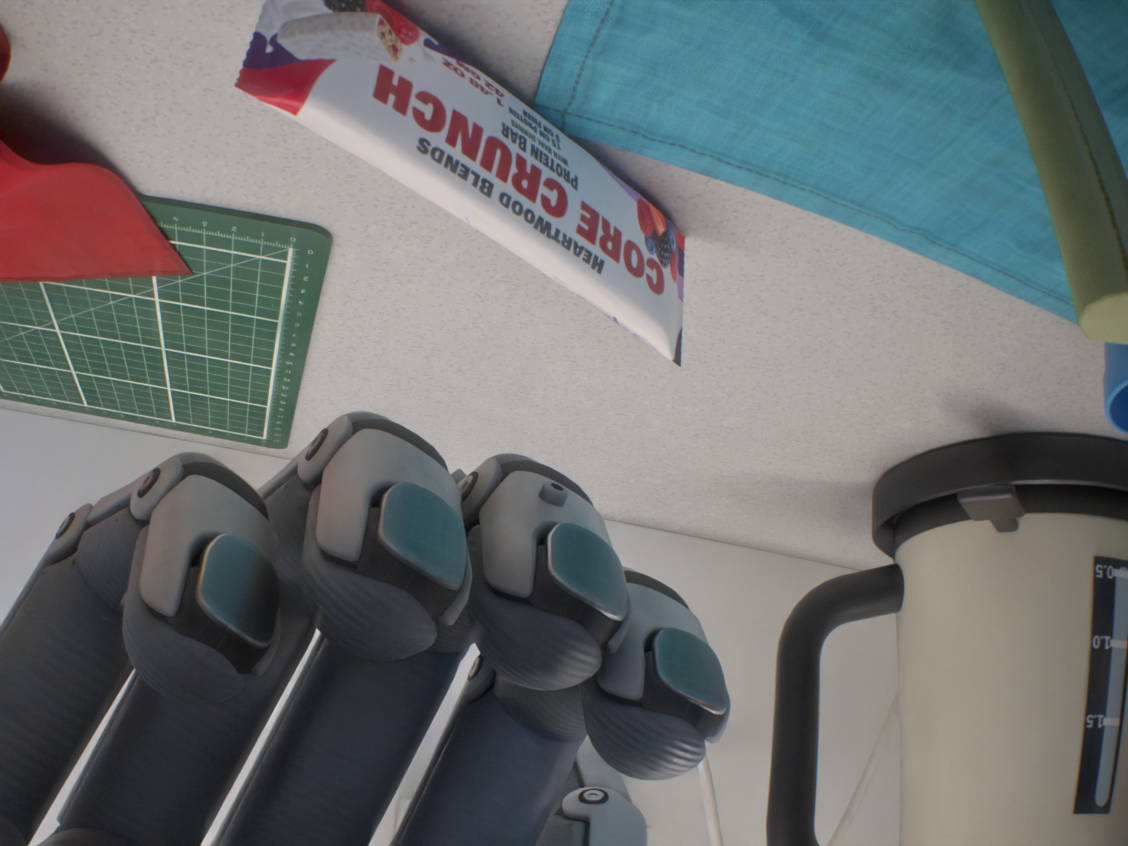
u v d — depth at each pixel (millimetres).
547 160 221
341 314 364
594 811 128
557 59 207
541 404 422
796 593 590
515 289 325
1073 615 334
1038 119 125
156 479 85
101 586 94
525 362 382
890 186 225
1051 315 262
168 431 533
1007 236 229
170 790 103
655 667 86
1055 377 300
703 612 576
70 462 530
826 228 253
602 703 88
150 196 292
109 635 97
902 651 417
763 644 578
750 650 576
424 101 195
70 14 204
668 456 459
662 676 85
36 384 474
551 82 216
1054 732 329
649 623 93
